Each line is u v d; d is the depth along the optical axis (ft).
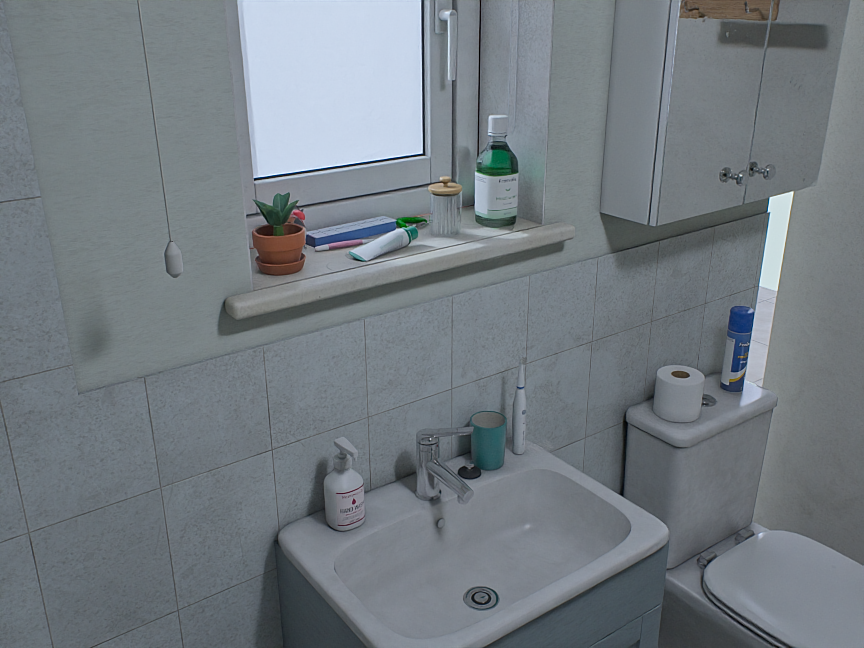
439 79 5.753
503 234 5.529
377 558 5.157
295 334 4.830
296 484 5.132
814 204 7.211
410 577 5.310
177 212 4.210
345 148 5.579
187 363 4.493
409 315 5.242
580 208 5.875
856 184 6.888
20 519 4.203
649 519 5.171
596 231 6.043
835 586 6.480
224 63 4.121
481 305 5.573
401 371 5.344
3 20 3.517
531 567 5.462
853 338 7.206
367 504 5.341
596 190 5.913
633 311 6.528
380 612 5.074
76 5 3.678
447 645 4.222
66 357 4.085
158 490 4.596
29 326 3.943
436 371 5.519
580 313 6.175
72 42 3.711
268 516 5.083
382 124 5.688
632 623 5.173
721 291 7.132
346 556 4.974
